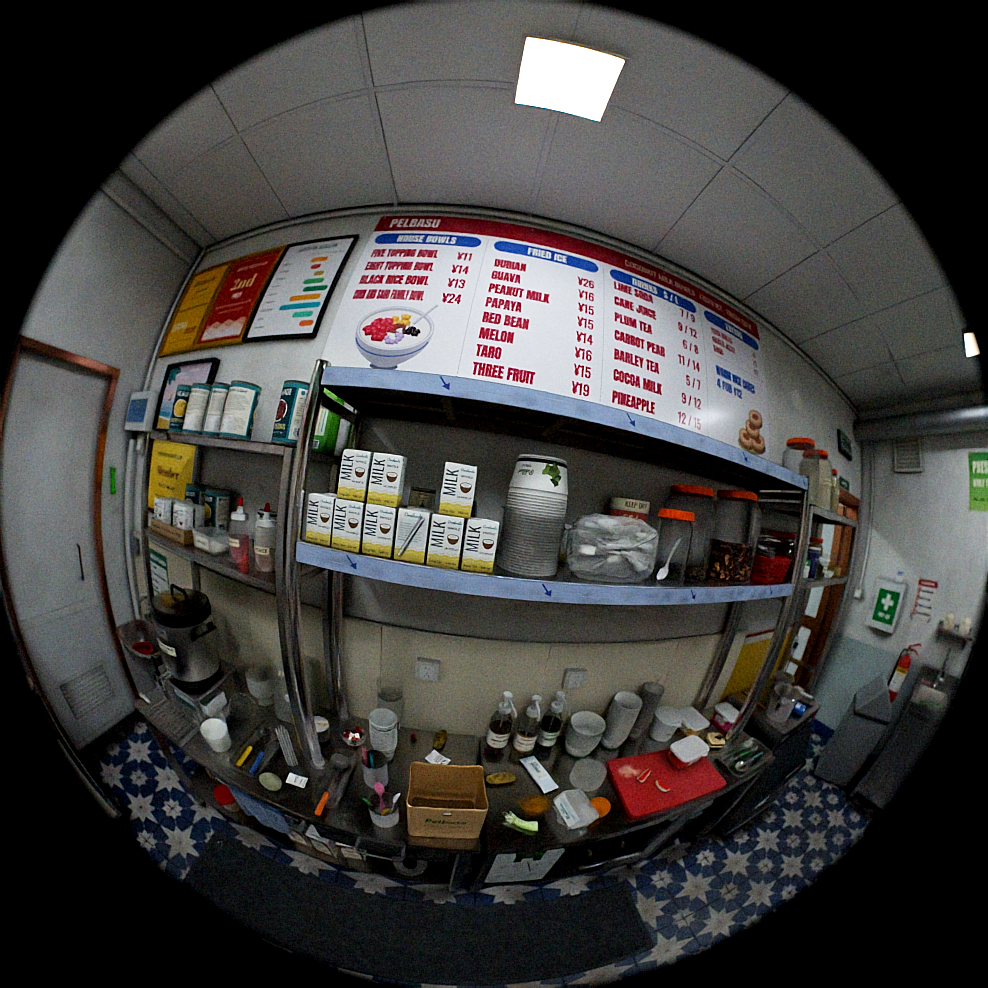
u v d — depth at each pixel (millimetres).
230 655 809
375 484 584
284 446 555
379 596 875
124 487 697
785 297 767
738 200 440
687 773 594
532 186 720
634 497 941
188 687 465
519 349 890
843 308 539
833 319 654
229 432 559
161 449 758
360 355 846
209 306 748
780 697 698
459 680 895
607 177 596
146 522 517
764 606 1028
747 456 638
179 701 462
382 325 849
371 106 291
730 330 973
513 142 509
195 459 758
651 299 932
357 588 868
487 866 404
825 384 1083
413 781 549
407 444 875
